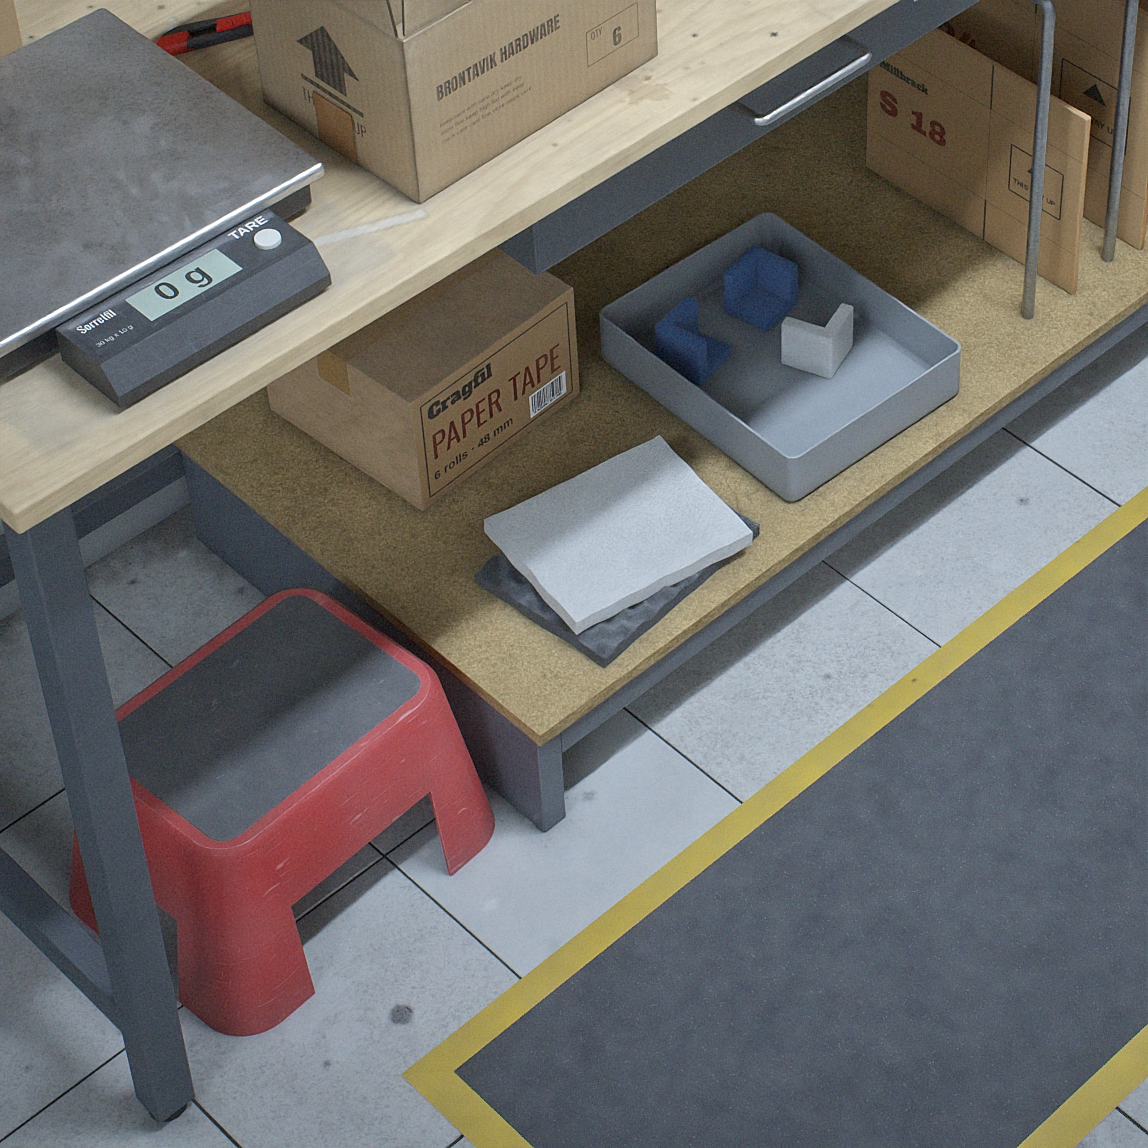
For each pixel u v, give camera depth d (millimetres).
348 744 2927
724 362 3409
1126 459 3531
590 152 2560
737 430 3261
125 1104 2891
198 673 2993
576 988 2978
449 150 2502
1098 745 3206
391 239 2475
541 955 3013
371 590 3160
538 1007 2962
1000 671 3281
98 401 2332
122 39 2586
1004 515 3462
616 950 3011
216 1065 2921
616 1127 2865
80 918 3045
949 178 3568
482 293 3266
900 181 3642
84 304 2345
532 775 3075
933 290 3512
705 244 3571
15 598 3339
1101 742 3209
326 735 2935
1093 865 3091
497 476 3284
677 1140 2855
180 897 2888
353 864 3095
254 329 2384
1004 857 3097
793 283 3454
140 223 2408
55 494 2267
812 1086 2898
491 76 2499
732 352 3428
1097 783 3168
